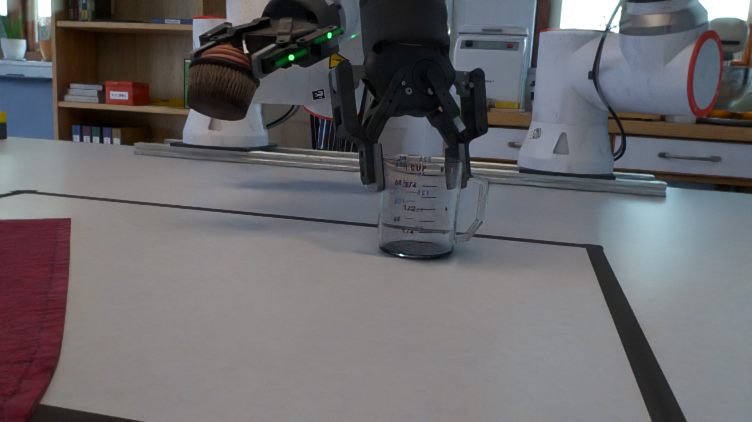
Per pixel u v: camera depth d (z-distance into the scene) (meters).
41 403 0.268
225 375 0.303
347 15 0.730
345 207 0.751
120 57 3.072
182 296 0.411
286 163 1.102
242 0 0.809
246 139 1.125
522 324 0.393
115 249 0.514
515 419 0.276
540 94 1.023
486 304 0.428
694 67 0.863
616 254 0.590
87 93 2.863
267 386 0.294
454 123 0.563
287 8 0.686
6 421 0.244
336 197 0.817
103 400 0.273
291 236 0.591
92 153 1.142
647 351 0.360
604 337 0.379
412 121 2.845
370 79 0.542
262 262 0.499
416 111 0.559
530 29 2.622
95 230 0.573
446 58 0.568
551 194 0.945
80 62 2.992
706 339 0.384
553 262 0.548
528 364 0.334
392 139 2.884
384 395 0.292
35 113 3.221
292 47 0.616
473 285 0.469
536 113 1.034
